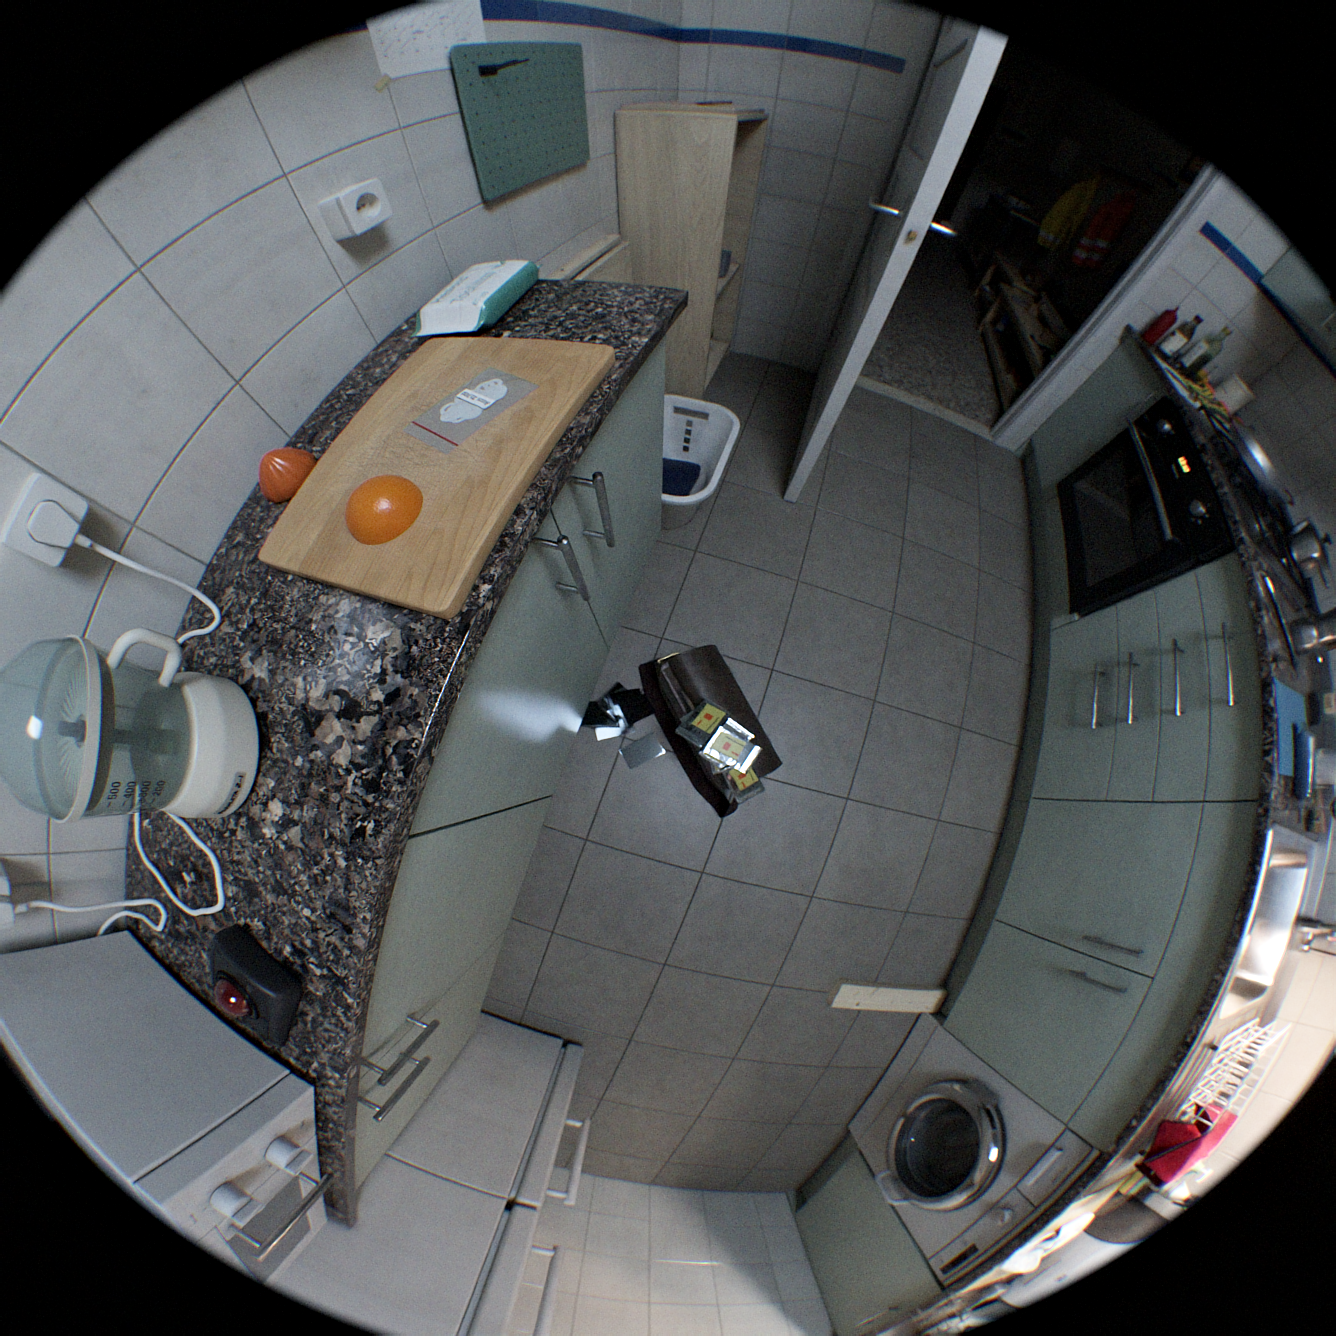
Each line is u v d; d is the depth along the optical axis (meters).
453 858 0.507
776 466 1.420
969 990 0.870
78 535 0.154
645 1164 0.850
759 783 0.924
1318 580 0.364
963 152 1.224
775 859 1.138
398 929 0.386
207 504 0.318
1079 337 0.840
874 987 1.003
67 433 0.115
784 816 1.165
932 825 1.159
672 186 0.595
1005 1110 0.475
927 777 1.192
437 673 0.324
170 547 0.291
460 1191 0.316
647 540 1.056
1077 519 1.028
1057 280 1.302
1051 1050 0.499
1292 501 0.385
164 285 0.115
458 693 0.346
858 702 1.240
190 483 0.284
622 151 0.493
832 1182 0.683
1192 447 0.526
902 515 1.392
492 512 0.332
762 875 1.127
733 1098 0.942
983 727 1.228
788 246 0.982
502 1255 0.186
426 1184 0.305
